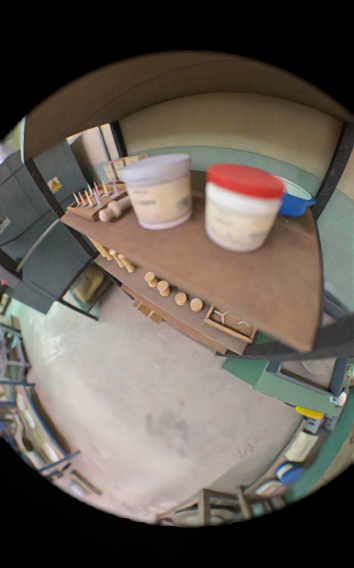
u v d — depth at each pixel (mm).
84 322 1296
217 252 186
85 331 1244
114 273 559
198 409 875
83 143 383
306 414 281
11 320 1081
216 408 868
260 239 165
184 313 457
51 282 685
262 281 161
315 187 218
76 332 1237
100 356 1116
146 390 970
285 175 253
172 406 897
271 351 221
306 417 290
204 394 940
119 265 566
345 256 284
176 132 280
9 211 221
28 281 499
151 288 510
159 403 911
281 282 158
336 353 82
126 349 1155
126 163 331
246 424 755
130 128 289
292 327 130
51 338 1188
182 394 950
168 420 829
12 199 204
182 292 494
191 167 395
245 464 501
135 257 193
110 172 385
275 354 200
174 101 162
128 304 1378
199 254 186
